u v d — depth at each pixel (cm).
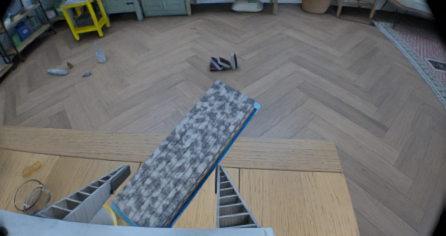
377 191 104.8
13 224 6.8
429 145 120.7
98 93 173.0
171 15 278.4
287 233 28.8
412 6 197.4
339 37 218.0
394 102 148.6
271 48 205.9
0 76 198.0
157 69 191.3
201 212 31.5
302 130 135.6
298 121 140.9
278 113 146.8
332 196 31.8
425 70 174.6
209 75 180.8
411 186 104.3
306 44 209.0
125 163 37.9
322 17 254.9
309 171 35.2
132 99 165.0
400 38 216.4
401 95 153.4
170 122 146.3
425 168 110.4
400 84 162.5
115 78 186.0
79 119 153.4
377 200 101.6
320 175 34.4
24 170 37.3
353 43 208.9
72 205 11.9
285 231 29.0
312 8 265.8
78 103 166.1
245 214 10.9
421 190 101.8
